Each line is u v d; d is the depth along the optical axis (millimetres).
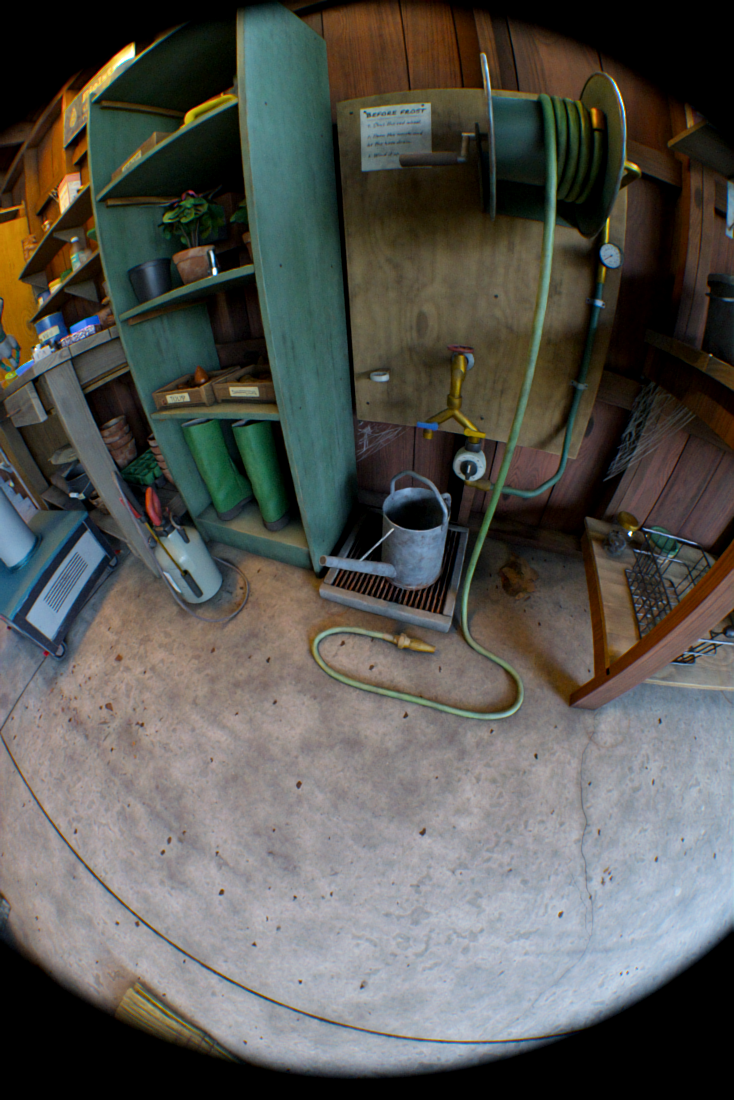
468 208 426
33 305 863
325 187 437
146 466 1120
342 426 909
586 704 605
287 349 558
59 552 769
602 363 553
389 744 641
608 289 425
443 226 478
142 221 445
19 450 1076
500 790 526
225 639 861
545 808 469
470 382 741
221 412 681
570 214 340
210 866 400
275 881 393
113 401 1465
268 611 931
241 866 412
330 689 751
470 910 319
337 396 827
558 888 308
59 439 1408
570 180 191
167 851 406
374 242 555
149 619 907
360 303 686
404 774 585
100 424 1663
